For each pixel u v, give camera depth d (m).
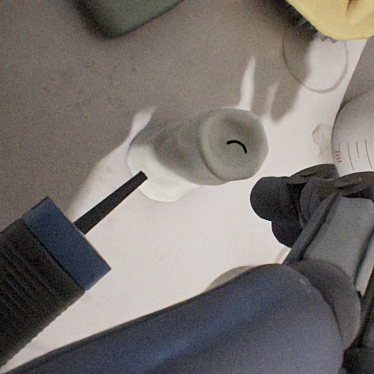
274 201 0.140
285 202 0.138
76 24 0.392
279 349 0.071
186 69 0.431
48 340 0.370
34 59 0.376
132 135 0.407
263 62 0.466
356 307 0.083
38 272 0.266
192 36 0.435
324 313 0.076
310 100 0.487
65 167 0.382
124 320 0.395
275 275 0.078
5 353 0.262
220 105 0.443
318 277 0.082
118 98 0.403
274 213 0.142
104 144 0.396
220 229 0.437
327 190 0.117
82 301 0.382
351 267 0.091
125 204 0.401
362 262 0.094
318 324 0.075
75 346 0.069
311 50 0.491
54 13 0.385
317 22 0.455
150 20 0.419
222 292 0.077
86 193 0.388
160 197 0.406
